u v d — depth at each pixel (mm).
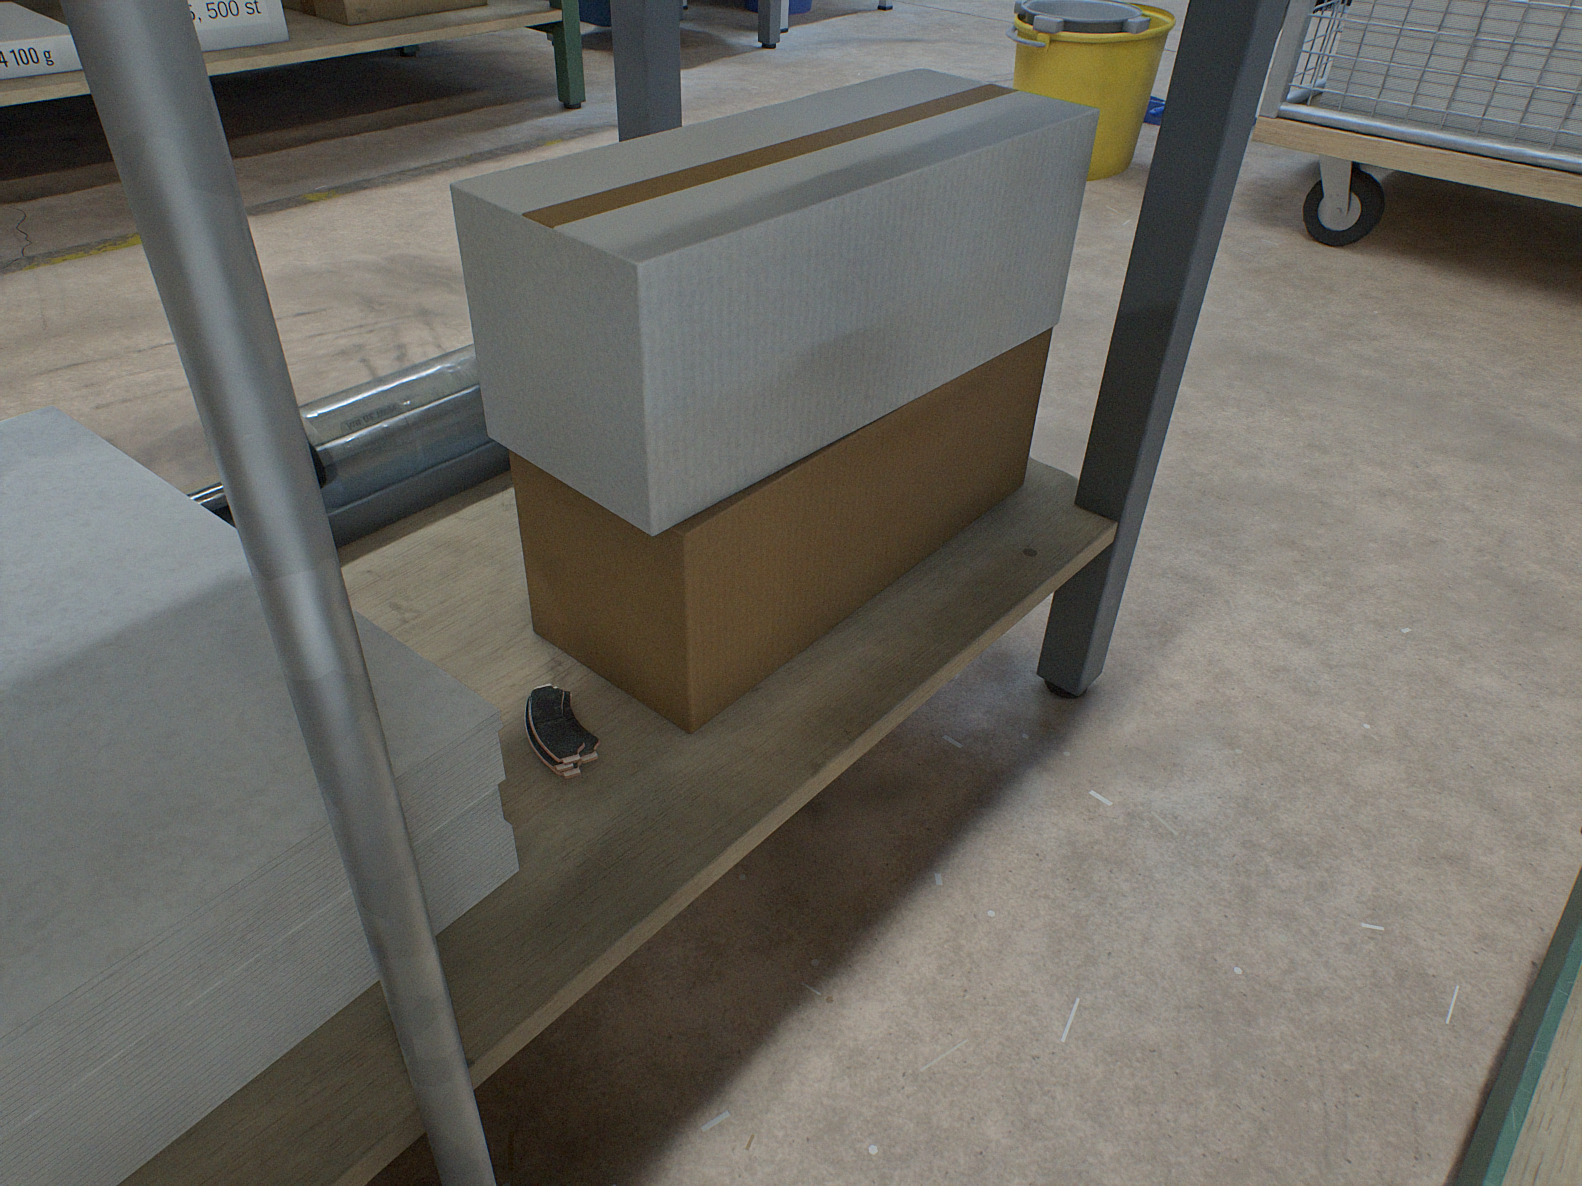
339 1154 486
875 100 744
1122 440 861
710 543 622
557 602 725
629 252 517
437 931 573
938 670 748
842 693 726
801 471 663
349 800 350
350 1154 486
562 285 555
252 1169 481
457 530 861
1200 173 736
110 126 232
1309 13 1793
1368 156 1811
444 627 768
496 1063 534
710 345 565
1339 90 1860
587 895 595
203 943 455
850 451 697
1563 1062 539
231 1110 500
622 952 581
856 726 702
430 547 842
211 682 542
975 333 750
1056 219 763
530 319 588
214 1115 499
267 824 474
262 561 295
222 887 448
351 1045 525
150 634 569
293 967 498
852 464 705
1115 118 2175
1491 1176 470
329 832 478
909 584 823
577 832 628
